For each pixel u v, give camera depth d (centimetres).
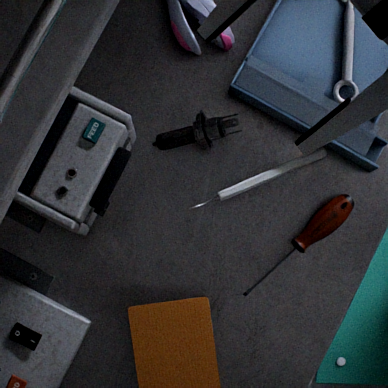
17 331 80.2
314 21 86.6
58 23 33.6
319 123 38.2
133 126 79.4
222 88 87.5
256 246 86.1
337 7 86.8
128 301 85.1
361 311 176.3
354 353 175.4
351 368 175.0
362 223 86.7
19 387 80.4
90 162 74.1
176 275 85.5
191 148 86.8
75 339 82.2
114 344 84.6
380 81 36.2
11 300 80.7
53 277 84.6
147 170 86.4
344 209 84.3
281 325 85.4
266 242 86.2
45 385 81.5
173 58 87.7
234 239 86.1
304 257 86.1
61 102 34.5
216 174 86.6
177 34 84.8
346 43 85.4
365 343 175.7
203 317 78.8
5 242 85.2
